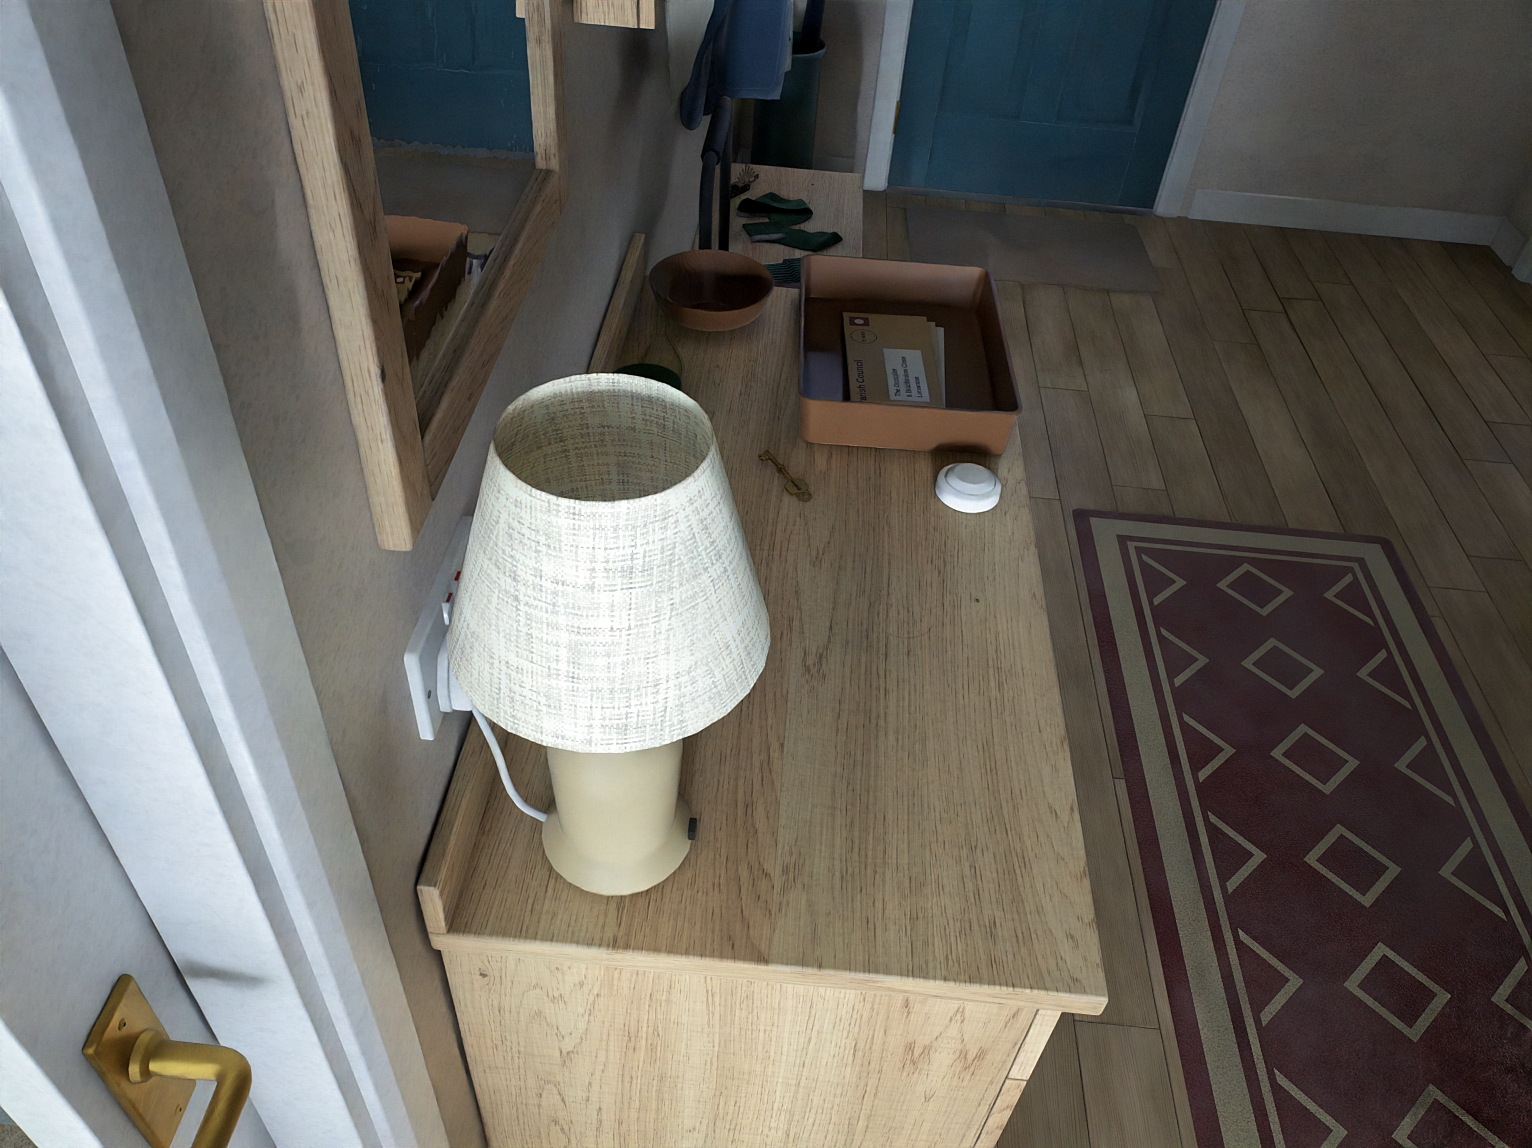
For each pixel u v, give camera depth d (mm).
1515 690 2224
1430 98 3396
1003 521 1238
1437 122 3440
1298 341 3151
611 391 713
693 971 856
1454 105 3404
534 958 861
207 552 447
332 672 626
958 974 849
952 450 1315
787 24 1840
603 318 1393
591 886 869
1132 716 2107
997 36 3375
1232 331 3170
